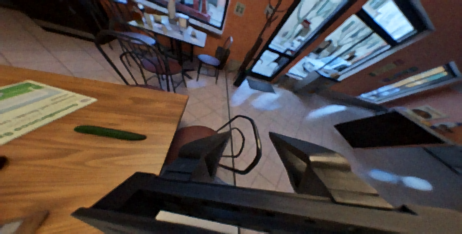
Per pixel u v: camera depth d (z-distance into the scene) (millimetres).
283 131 1859
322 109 3173
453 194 2482
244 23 1718
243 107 1917
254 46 1803
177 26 1258
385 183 1881
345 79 3223
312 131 2181
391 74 3108
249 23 1721
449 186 2689
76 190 245
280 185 1204
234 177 979
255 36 1916
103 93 418
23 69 376
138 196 51
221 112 1473
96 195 250
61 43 1310
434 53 2469
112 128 351
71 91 382
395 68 2878
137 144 345
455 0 1574
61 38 1362
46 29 1339
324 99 3890
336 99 4440
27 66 997
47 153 267
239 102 1976
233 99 1973
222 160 1044
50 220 211
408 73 3101
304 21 1730
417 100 4557
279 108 2337
